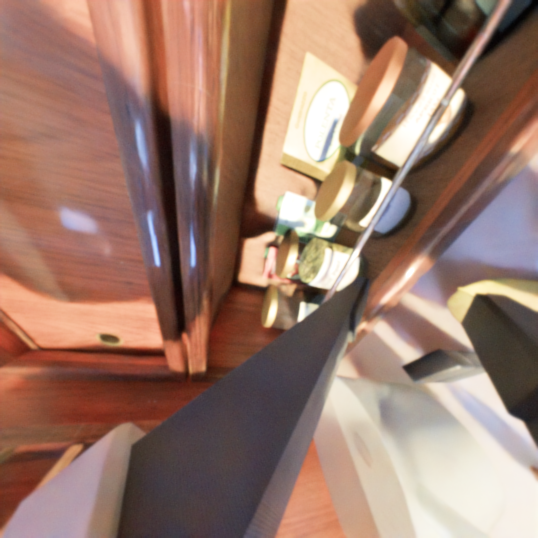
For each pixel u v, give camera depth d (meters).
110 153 0.080
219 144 0.071
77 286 0.122
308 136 0.216
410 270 0.120
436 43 0.118
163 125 0.063
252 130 0.249
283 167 0.304
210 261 0.099
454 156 0.127
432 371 0.088
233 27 0.100
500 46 0.111
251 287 0.470
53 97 0.067
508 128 0.081
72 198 0.089
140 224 0.076
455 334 0.111
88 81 0.066
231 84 0.119
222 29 0.050
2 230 0.093
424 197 0.145
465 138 0.121
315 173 0.266
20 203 0.087
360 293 0.051
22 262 0.106
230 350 0.254
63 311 0.134
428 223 0.115
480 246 0.108
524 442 0.077
